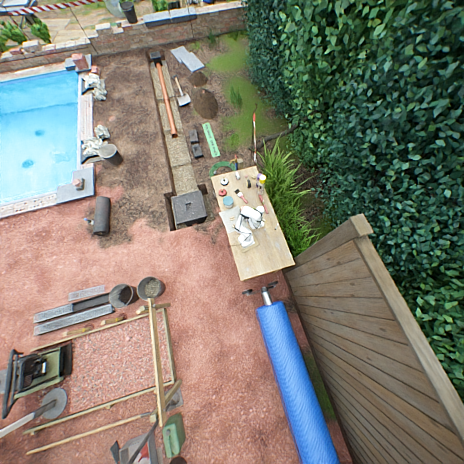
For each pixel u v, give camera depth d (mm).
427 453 866
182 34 4589
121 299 2441
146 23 4214
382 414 1145
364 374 1223
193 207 3039
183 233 2881
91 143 3335
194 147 3386
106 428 2025
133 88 4089
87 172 3173
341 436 2024
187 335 2389
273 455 1982
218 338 2374
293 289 2323
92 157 3423
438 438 785
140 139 3567
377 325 960
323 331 1723
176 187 3486
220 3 4642
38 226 2955
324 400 2132
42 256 2782
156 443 2029
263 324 1901
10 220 2993
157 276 2656
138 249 2798
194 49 4561
